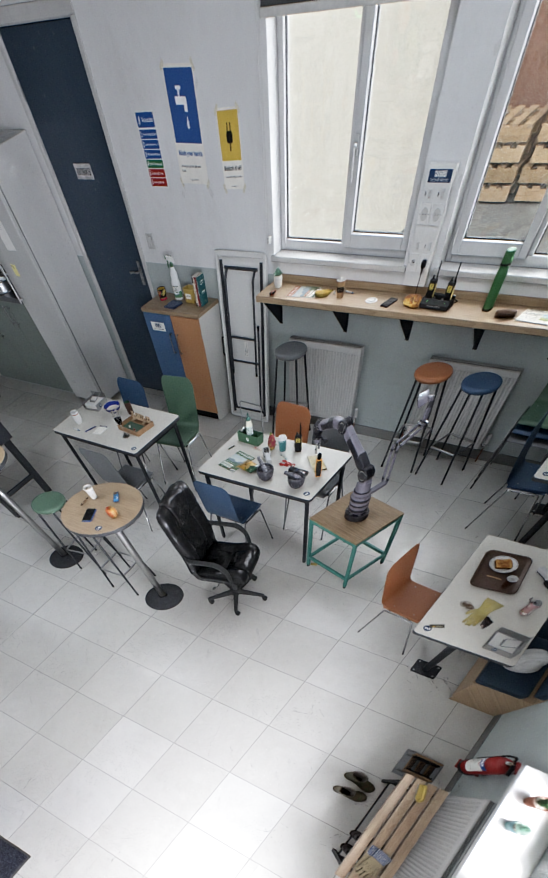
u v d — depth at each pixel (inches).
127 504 81.00
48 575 132.01
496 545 79.27
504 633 71.76
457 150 72.93
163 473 136.79
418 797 72.68
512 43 62.79
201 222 101.82
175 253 111.49
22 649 121.78
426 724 96.23
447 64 65.47
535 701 79.06
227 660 110.48
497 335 94.93
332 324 109.48
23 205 108.77
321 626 110.48
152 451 148.71
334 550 119.76
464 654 101.65
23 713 113.06
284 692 104.49
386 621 108.28
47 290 124.54
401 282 94.18
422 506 121.50
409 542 117.11
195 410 118.40
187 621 117.32
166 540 130.69
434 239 84.13
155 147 92.37
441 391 110.09
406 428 127.38
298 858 88.85
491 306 87.57
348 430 76.11
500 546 79.06
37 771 105.64
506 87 66.21
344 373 118.14
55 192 111.44
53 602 127.25
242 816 93.96
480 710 95.18
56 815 100.32
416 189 81.22
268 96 77.48
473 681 82.76
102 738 106.74
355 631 108.43
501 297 88.17
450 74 66.18
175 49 77.49
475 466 124.59
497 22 60.34
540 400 100.28
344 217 90.53
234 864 90.20
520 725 78.28
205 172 92.37
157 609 120.11
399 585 89.99
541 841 50.84
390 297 95.72
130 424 109.76
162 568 126.39
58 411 166.79
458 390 107.84
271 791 95.25
